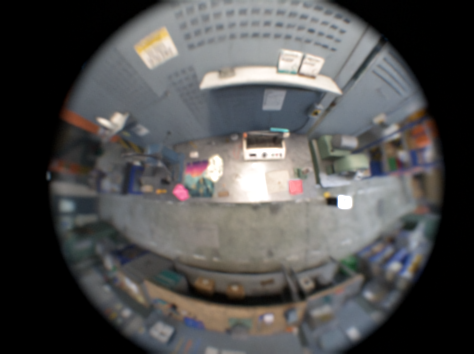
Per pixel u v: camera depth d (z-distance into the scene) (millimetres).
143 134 653
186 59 227
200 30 123
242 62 287
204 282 1152
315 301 582
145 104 380
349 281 591
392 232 995
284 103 542
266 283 1149
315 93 415
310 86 275
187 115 596
